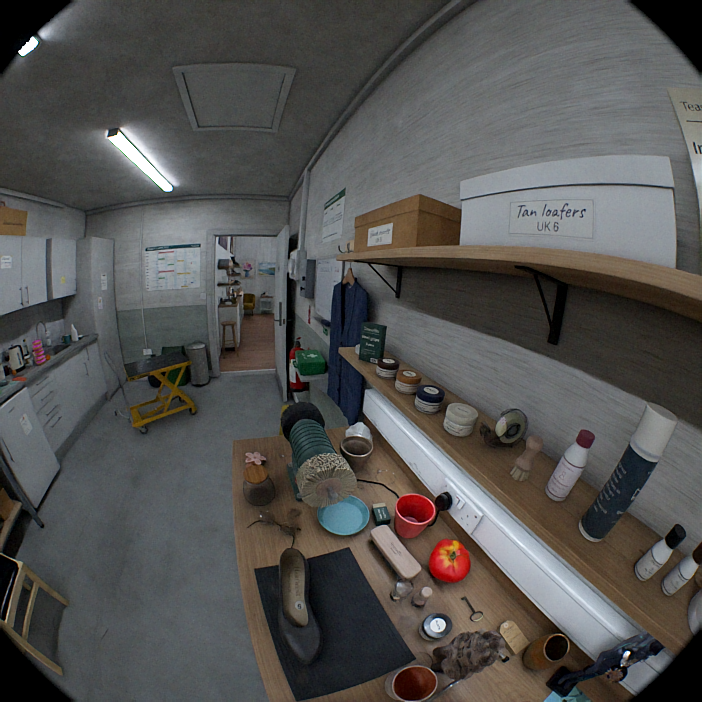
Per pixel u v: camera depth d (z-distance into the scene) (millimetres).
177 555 949
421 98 557
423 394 508
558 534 197
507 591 346
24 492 508
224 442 2100
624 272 127
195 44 358
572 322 321
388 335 921
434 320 680
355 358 825
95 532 791
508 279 444
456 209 451
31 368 941
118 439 1722
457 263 417
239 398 2921
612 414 247
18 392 700
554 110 225
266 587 383
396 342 872
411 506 615
